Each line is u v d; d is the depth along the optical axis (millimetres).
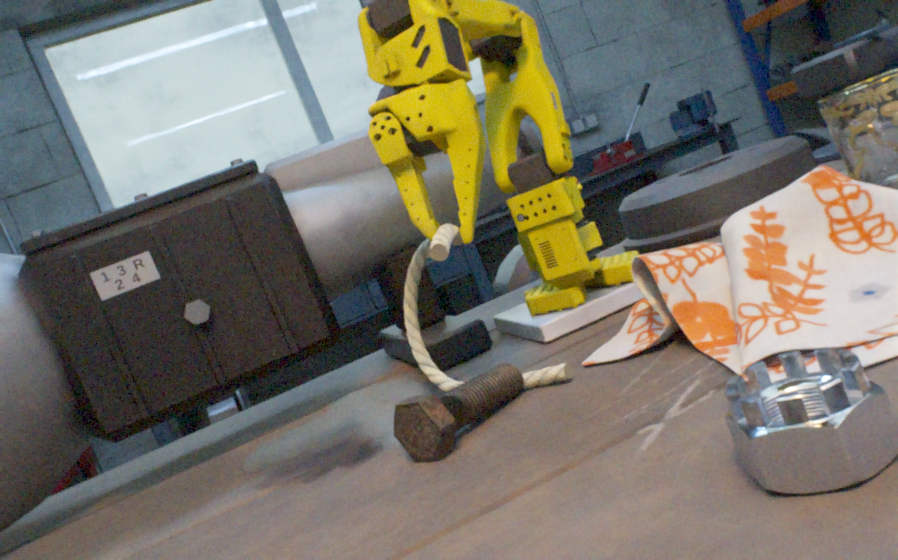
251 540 415
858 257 419
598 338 553
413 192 469
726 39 3827
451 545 310
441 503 359
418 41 467
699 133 2936
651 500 280
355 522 379
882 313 360
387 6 484
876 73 910
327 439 572
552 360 543
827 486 238
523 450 386
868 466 235
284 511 443
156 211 624
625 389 416
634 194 893
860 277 402
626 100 3664
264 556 383
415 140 463
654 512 271
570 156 586
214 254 627
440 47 455
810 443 237
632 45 3681
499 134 609
